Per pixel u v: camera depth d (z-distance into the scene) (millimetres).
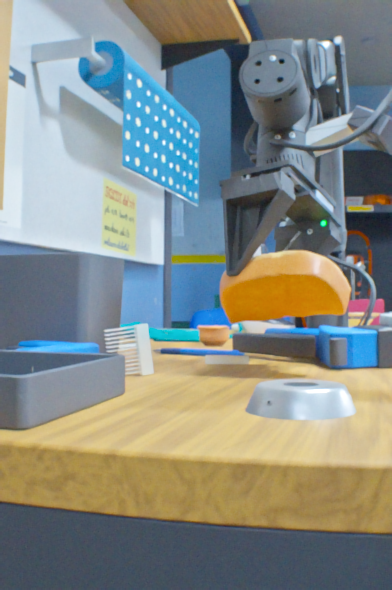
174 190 1373
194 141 1522
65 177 1171
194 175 1525
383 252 4258
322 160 992
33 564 353
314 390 439
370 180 4275
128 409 470
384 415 441
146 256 1603
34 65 1044
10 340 847
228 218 667
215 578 329
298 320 4390
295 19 3247
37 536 352
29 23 1020
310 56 729
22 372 565
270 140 698
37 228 1074
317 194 690
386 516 309
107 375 504
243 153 3414
